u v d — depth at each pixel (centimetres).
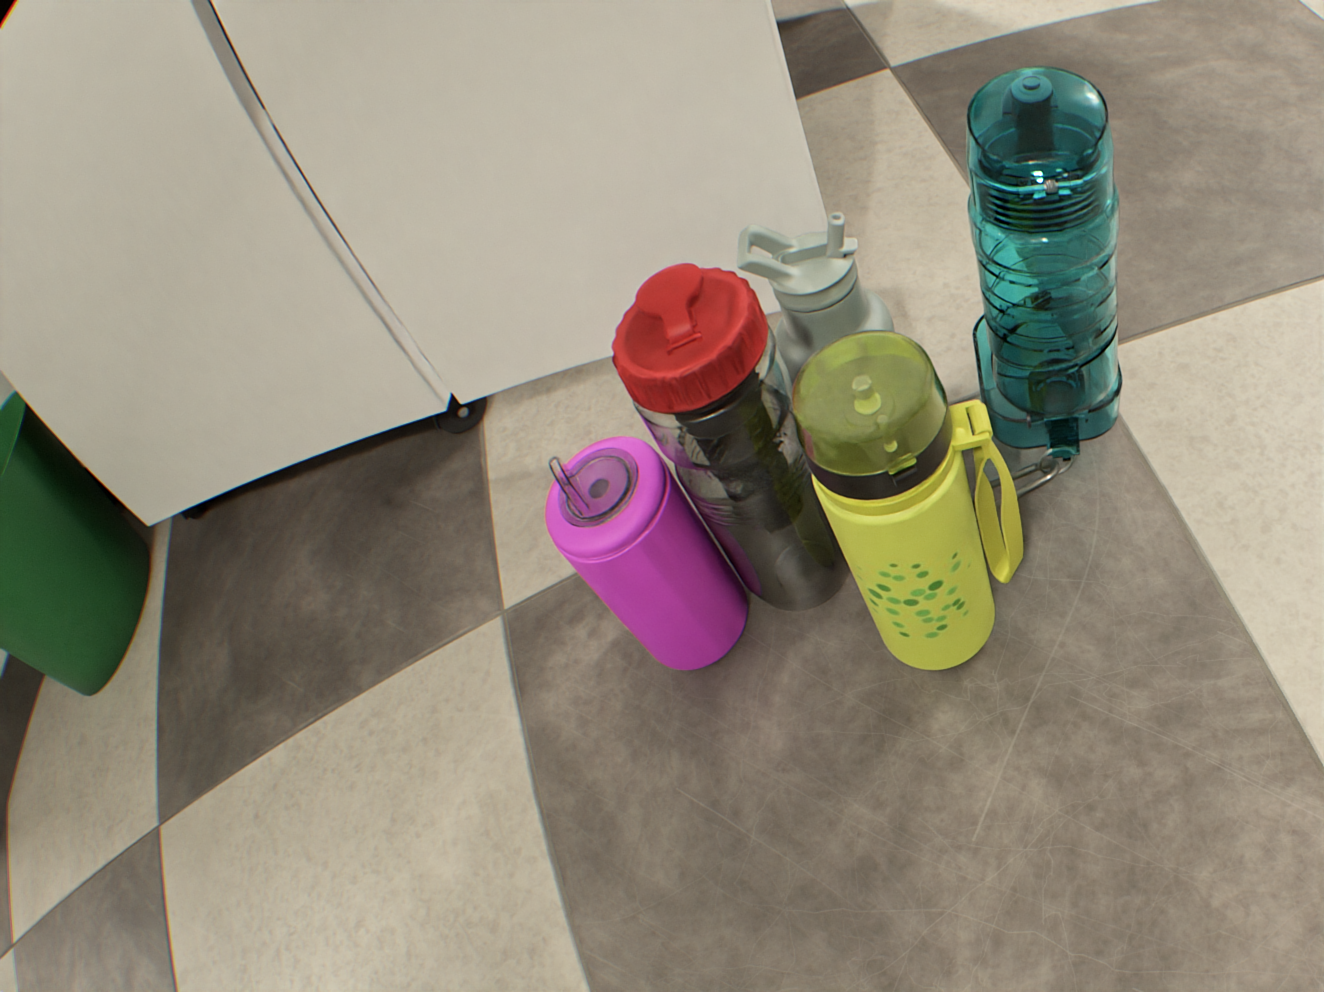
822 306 49.2
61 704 58.3
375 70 34.2
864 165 76.4
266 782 55.5
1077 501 62.5
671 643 54.6
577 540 44.9
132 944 49.5
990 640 59.0
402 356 54.0
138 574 61.2
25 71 13.4
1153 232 72.1
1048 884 53.4
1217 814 54.8
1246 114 78.5
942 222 72.9
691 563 50.9
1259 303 69.0
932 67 82.4
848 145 77.7
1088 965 51.7
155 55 23.3
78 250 30.7
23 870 50.7
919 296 69.8
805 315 49.7
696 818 55.0
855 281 49.9
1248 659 58.3
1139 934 52.3
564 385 68.0
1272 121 78.1
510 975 51.0
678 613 52.4
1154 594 60.0
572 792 55.5
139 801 54.5
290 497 65.7
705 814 55.0
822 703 57.6
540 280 53.0
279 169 36.3
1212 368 66.6
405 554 62.7
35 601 45.3
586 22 37.7
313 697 58.2
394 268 47.2
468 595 61.1
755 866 53.9
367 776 55.8
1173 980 51.3
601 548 45.0
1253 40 83.9
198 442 52.8
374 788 55.5
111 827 53.4
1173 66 81.6
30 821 53.0
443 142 40.8
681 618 52.9
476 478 65.0
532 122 42.2
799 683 58.1
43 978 46.5
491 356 57.3
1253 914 52.6
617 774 56.0
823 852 54.2
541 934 52.1
